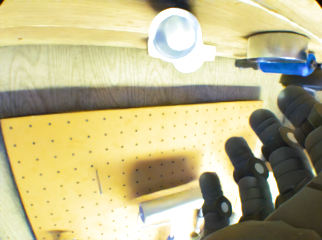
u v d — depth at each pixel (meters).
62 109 0.368
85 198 0.420
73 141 0.372
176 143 0.501
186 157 0.533
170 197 0.483
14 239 0.382
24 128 0.321
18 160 0.330
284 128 0.111
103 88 0.396
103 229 0.468
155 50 0.132
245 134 0.635
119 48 0.388
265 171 0.122
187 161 0.539
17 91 0.319
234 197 0.722
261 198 0.107
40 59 0.324
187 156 0.533
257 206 0.104
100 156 0.409
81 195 0.413
